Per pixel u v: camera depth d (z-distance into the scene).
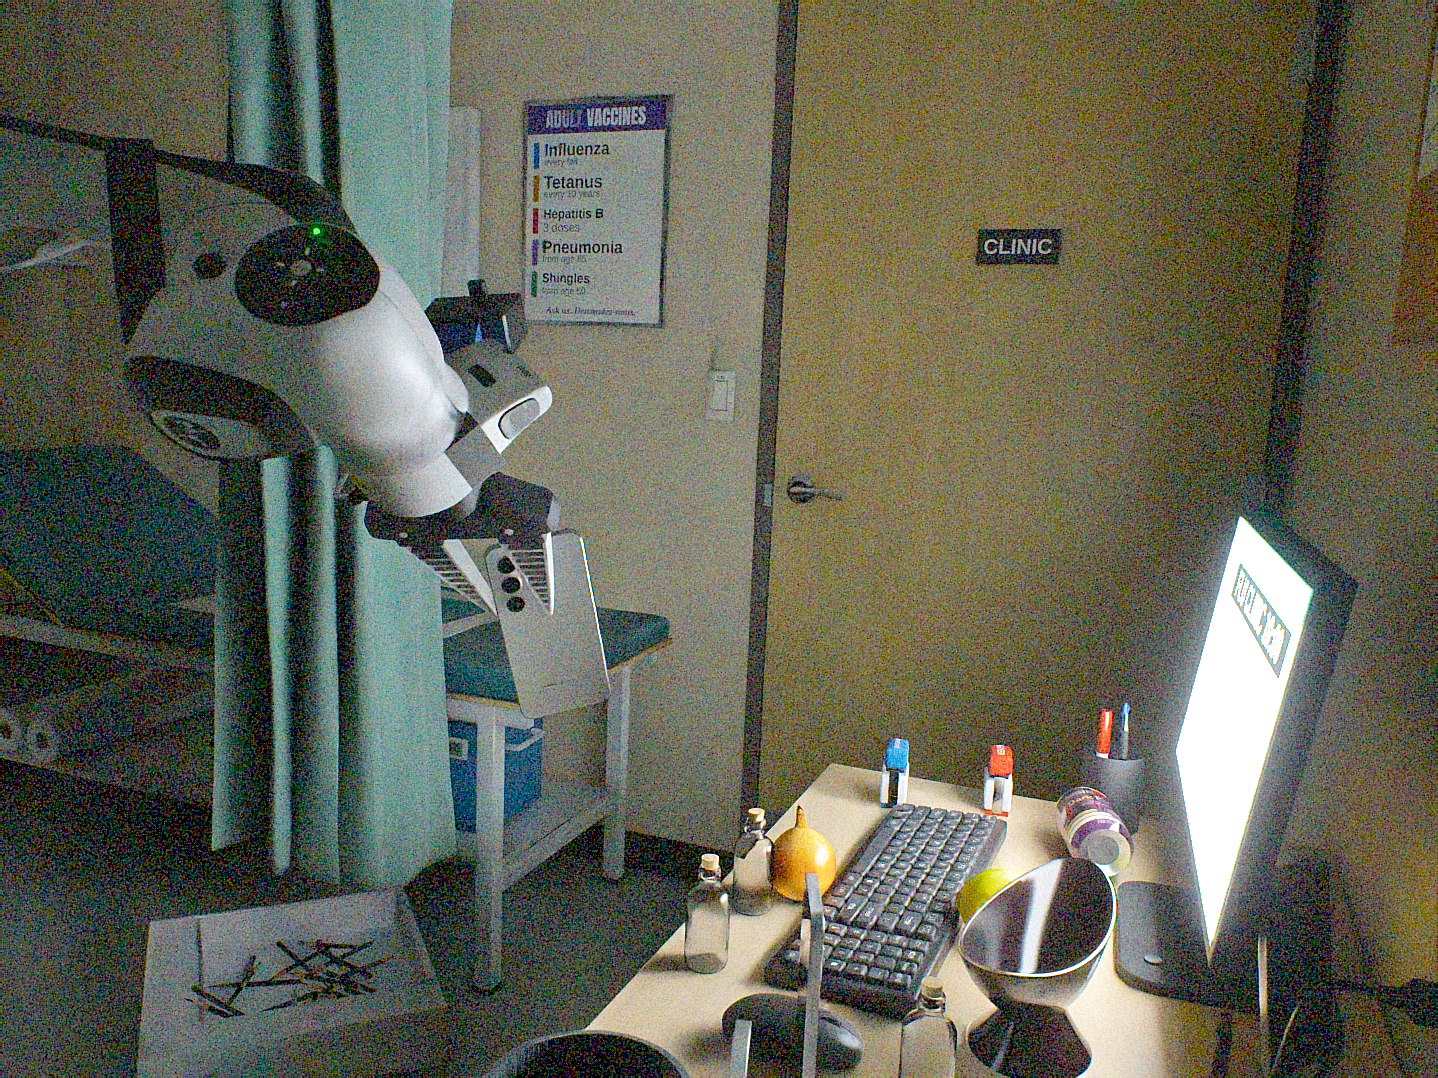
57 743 2.768
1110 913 0.927
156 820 3.078
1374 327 1.443
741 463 2.659
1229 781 0.934
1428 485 1.048
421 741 2.070
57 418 3.416
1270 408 2.218
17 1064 2.022
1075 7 2.260
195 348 0.610
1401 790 1.030
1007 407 2.405
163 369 0.616
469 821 2.479
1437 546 0.990
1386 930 1.032
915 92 2.396
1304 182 2.149
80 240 0.711
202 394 0.615
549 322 2.788
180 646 2.477
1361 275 1.600
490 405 0.705
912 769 2.582
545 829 2.522
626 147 2.654
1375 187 1.555
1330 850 1.368
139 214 0.655
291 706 2.092
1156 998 0.999
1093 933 0.944
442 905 2.671
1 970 2.319
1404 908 0.973
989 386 2.413
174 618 2.493
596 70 2.675
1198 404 2.265
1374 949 1.073
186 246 0.656
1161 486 2.309
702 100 2.586
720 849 2.805
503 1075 0.647
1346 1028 0.964
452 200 2.807
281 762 2.064
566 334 2.790
